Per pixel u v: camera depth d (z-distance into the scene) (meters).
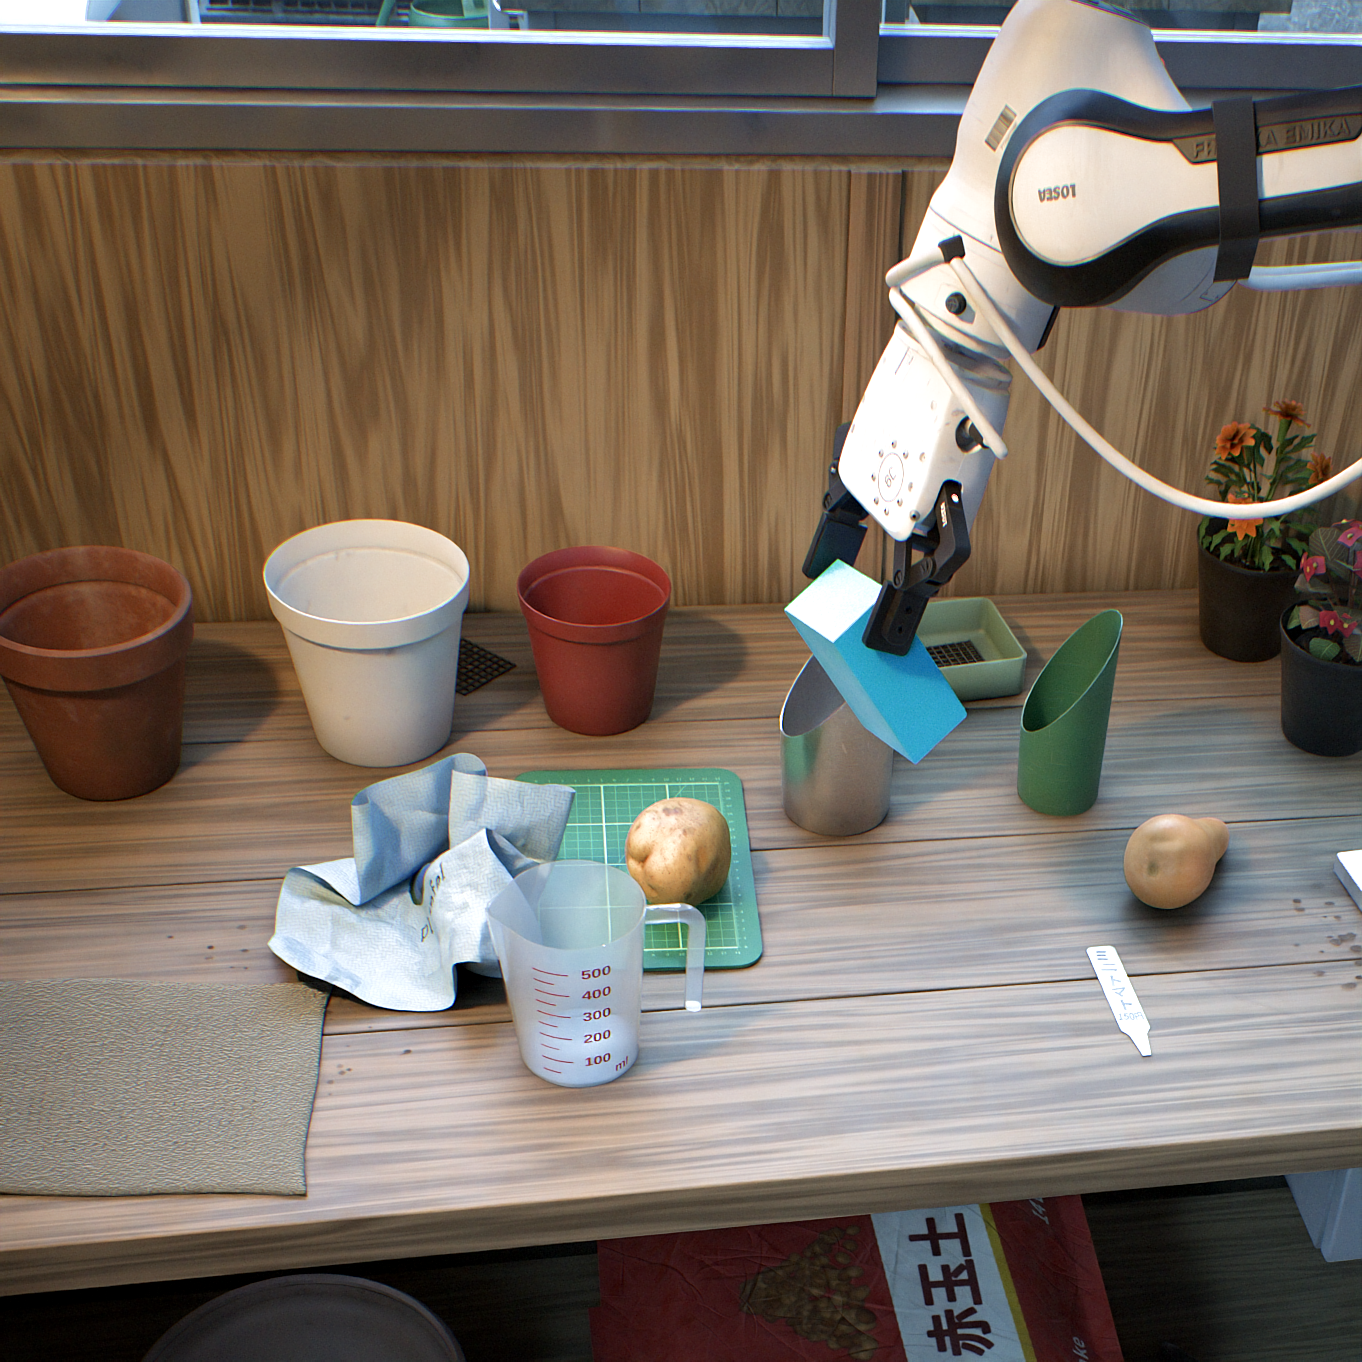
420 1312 2.112
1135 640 2.007
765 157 1.778
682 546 1.949
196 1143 1.453
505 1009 1.578
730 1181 1.477
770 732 1.851
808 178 1.773
